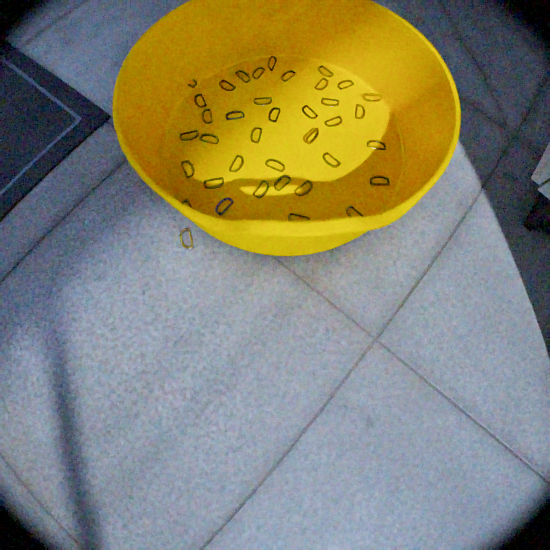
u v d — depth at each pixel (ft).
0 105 1.642
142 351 1.290
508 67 1.799
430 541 1.092
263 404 1.241
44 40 1.823
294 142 1.567
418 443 1.203
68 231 1.433
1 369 1.251
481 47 1.841
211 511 1.125
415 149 1.447
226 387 1.257
